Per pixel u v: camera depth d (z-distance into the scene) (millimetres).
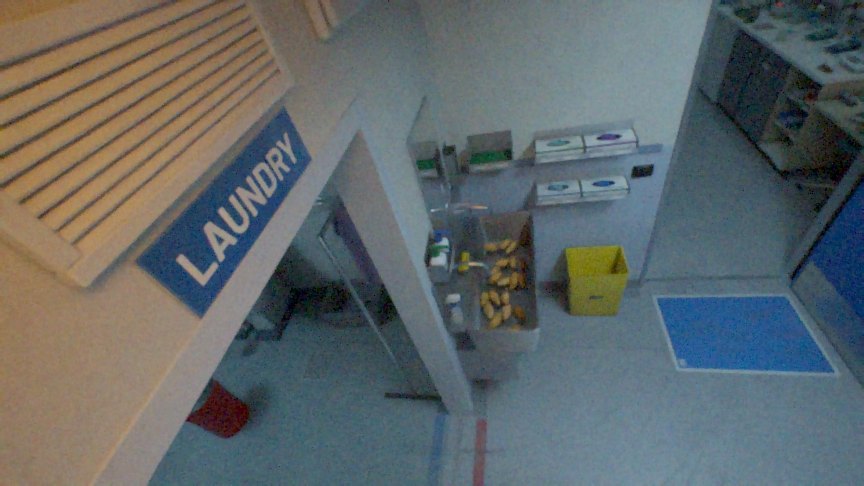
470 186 2366
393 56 1296
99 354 379
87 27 365
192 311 479
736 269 2731
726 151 3678
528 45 1727
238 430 2704
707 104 4336
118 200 386
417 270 1413
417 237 1458
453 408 2371
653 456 2037
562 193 2138
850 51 2839
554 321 2769
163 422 433
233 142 539
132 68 412
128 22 413
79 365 362
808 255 2397
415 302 1562
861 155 1991
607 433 2167
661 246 3035
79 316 364
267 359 3136
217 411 2511
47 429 336
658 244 3056
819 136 2941
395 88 1299
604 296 2531
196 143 487
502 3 1623
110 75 392
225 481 2480
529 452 2190
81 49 364
